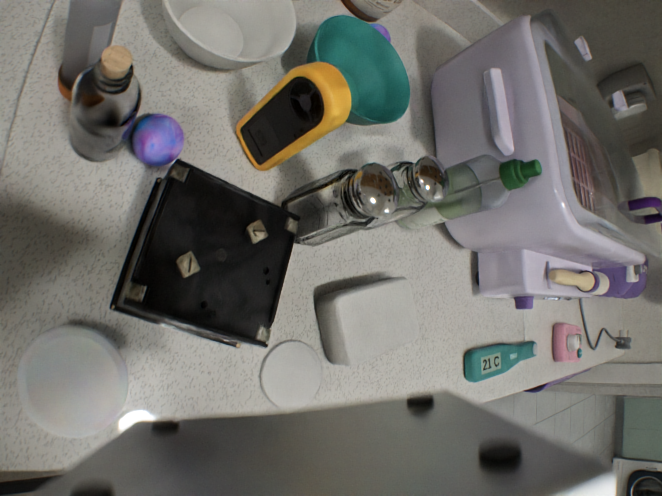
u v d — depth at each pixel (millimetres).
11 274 200
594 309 741
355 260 365
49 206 219
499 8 507
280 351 301
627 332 807
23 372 184
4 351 191
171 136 241
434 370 410
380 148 406
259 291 246
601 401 3032
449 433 64
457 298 449
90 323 226
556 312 615
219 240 234
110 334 233
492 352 455
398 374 378
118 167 249
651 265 834
